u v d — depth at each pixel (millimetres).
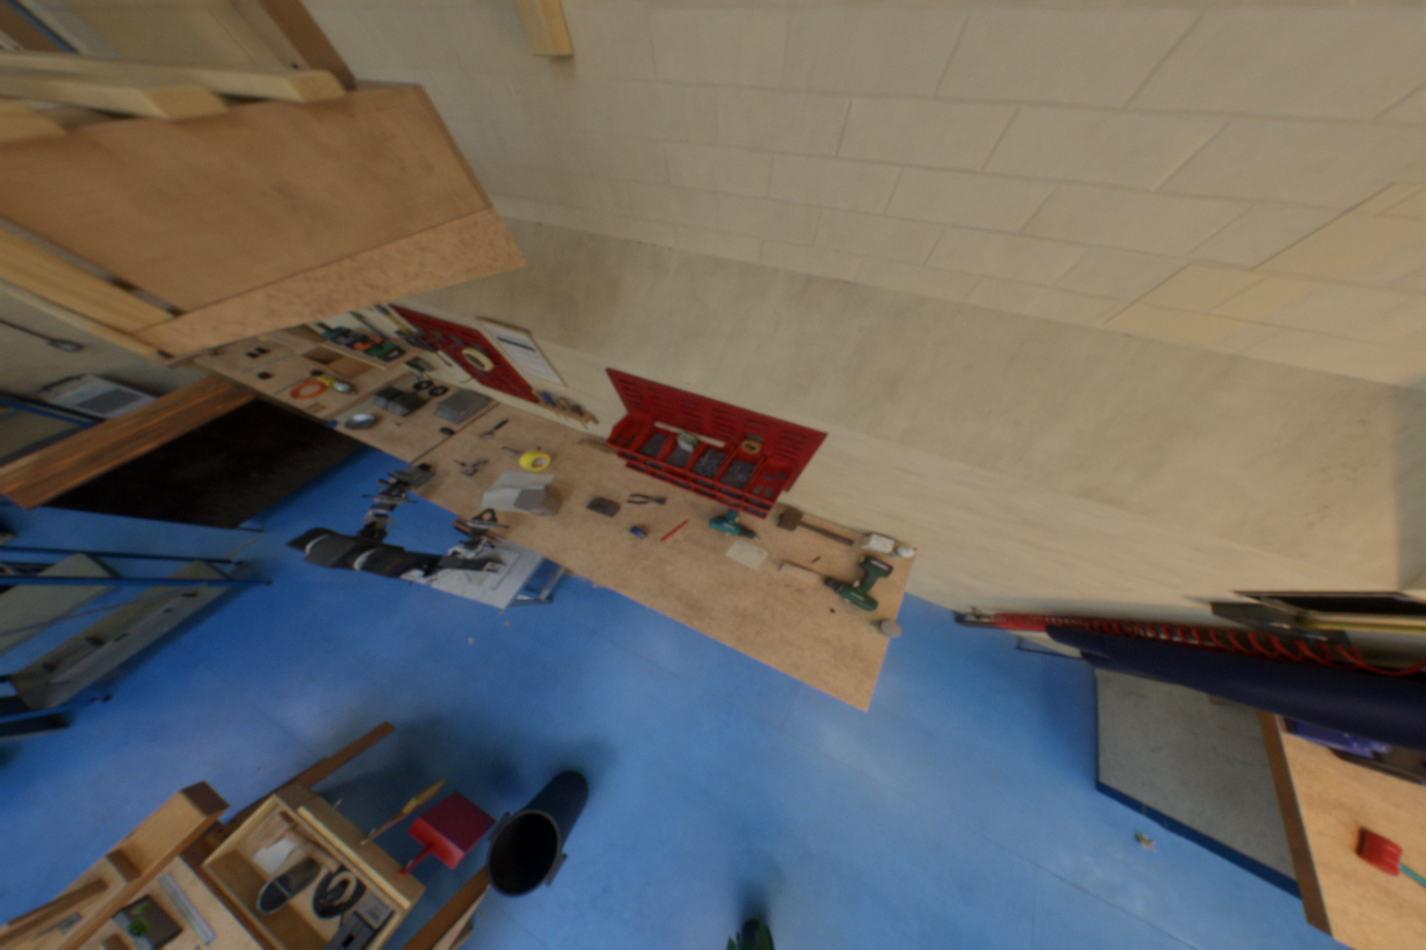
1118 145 401
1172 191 416
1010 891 1332
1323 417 522
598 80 548
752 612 1167
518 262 529
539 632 1885
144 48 610
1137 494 611
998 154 446
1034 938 1265
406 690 1728
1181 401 568
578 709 1680
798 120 495
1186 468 583
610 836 1424
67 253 379
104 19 574
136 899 968
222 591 1869
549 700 1702
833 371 726
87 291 257
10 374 2280
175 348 309
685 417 995
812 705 1686
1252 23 311
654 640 1860
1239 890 1332
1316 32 303
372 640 1865
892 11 381
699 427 1020
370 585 2041
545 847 1311
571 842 1414
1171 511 601
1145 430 590
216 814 1059
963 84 406
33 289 240
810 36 420
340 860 1021
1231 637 821
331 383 1772
